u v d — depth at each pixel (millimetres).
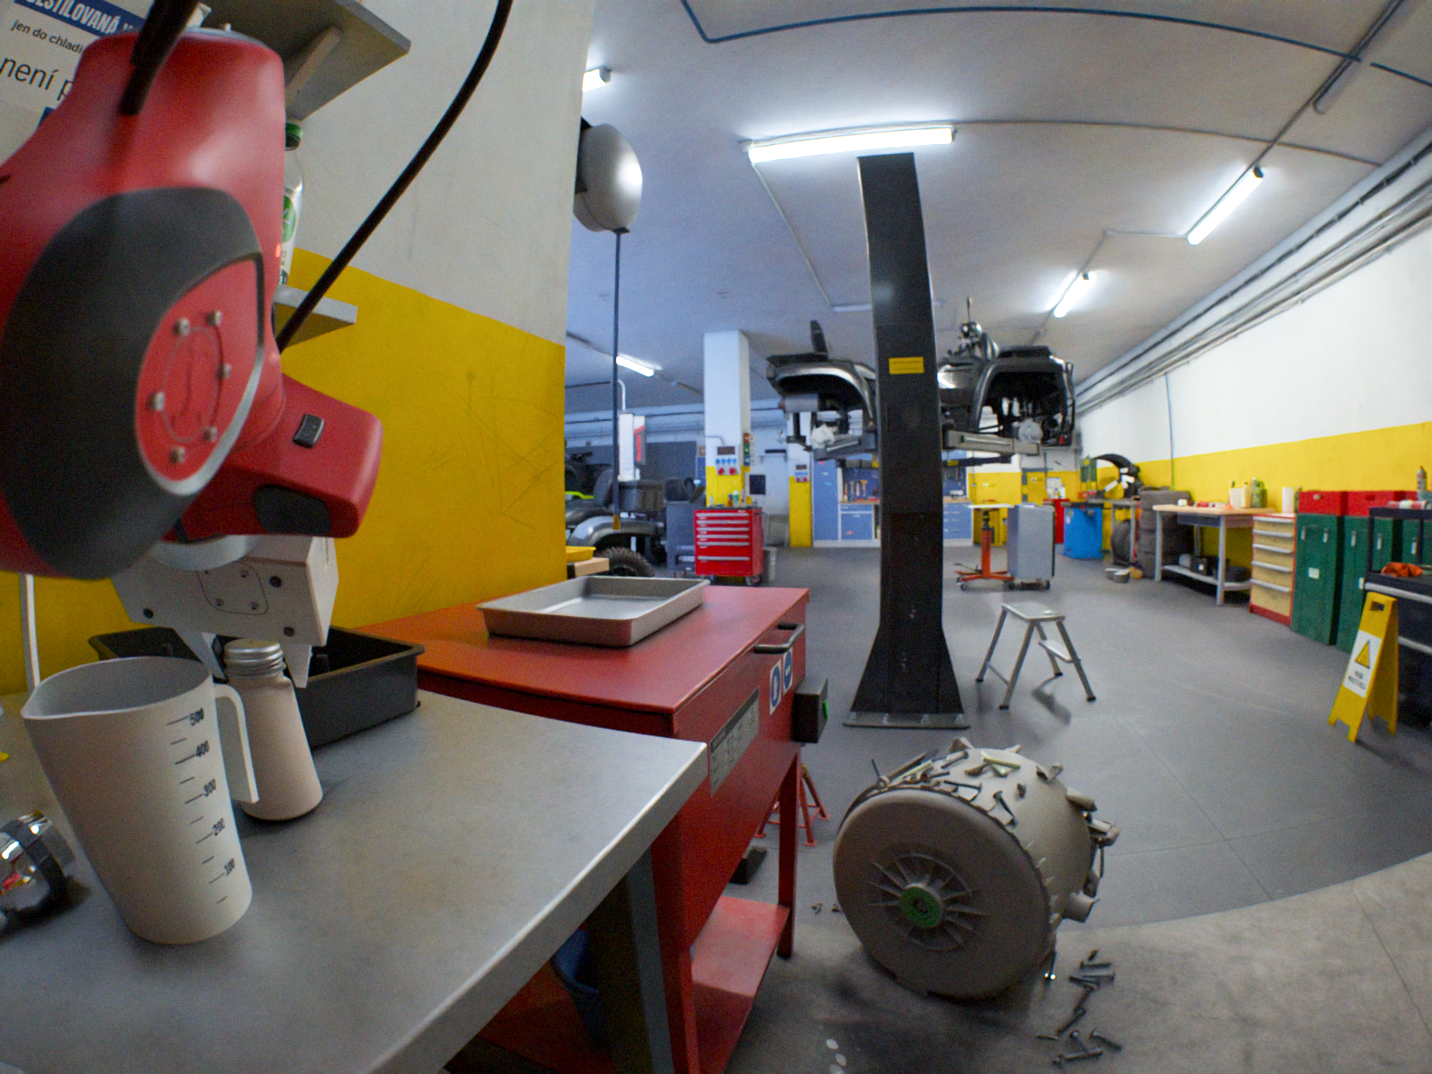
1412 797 877
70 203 55
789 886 1094
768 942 967
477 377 1097
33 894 90
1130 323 6185
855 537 11729
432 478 981
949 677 2601
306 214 676
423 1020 138
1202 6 1394
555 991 796
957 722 2461
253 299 125
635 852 308
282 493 176
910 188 2640
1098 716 2319
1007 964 777
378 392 854
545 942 214
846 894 1092
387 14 725
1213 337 4720
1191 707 2180
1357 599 2211
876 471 12166
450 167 967
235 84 99
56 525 62
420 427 951
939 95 2528
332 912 186
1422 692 1206
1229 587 4022
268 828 238
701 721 563
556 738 434
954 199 3708
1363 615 1524
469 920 204
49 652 332
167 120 80
